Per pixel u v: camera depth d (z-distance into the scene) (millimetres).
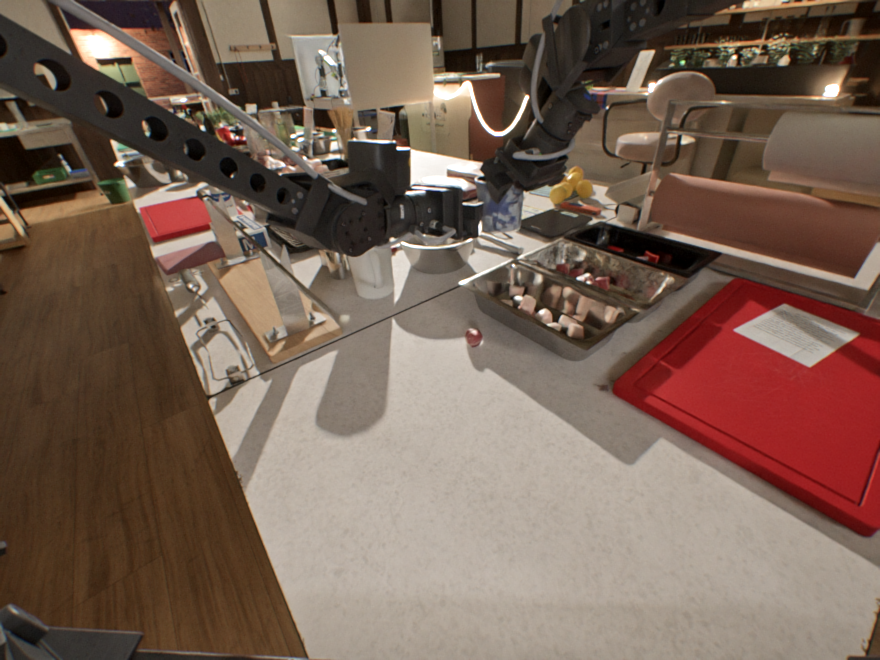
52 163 5188
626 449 538
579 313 799
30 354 2124
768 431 525
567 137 500
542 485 501
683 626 368
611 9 363
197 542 1203
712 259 863
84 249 3485
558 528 453
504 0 6353
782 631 359
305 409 638
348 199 444
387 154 434
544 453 541
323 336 784
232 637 991
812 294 813
